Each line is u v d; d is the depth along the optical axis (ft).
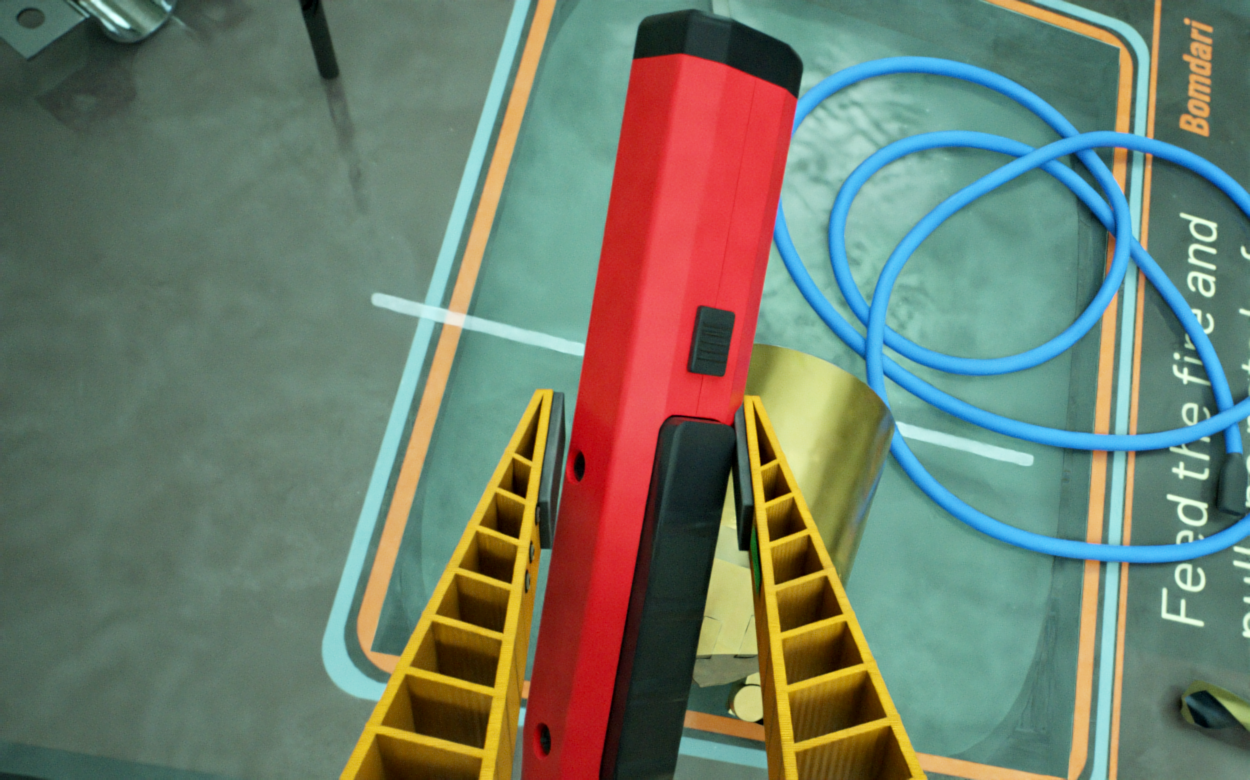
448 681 0.454
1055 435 1.614
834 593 0.525
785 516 0.589
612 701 0.627
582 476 0.631
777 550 0.552
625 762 0.625
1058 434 1.615
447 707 0.463
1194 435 1.663
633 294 0.596
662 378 0.601
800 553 0.565
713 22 0.576
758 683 1.268
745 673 1.150
